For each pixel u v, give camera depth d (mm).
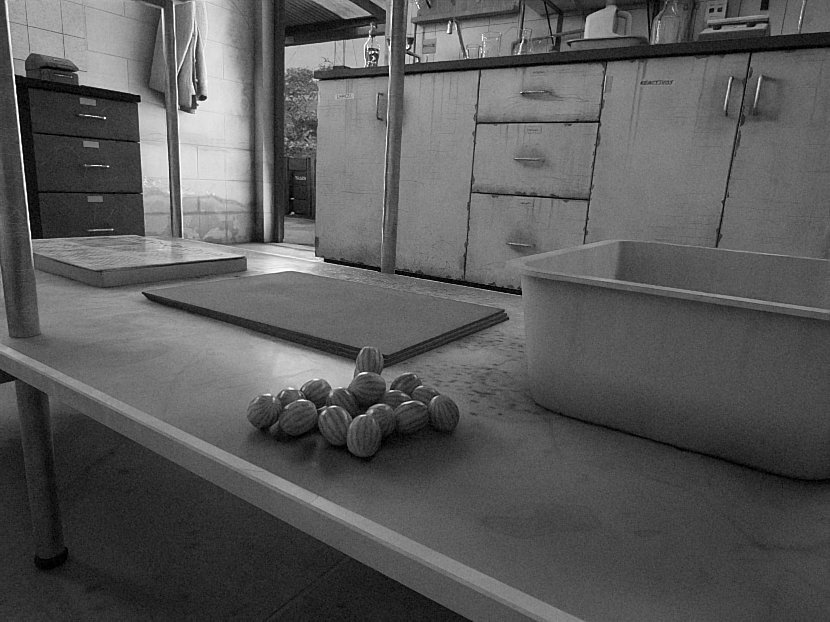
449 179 2125
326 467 351
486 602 252
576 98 1813
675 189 1695
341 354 572
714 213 1647
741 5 2053
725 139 1600
